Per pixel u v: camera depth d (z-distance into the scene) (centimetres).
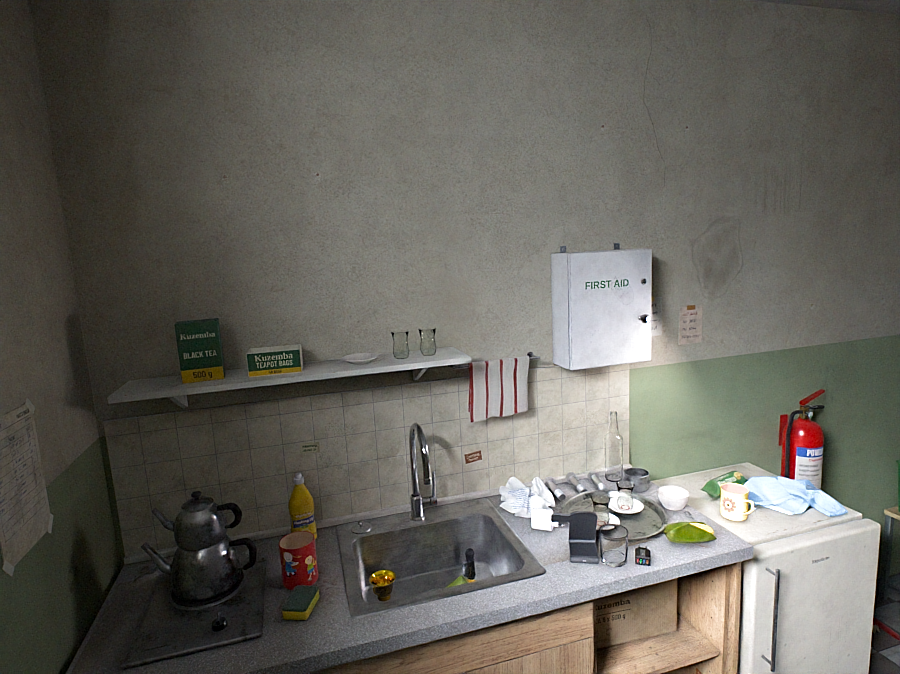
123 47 146.9
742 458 230.7
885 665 222.7
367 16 163.4
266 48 156.9
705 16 196.0
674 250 206.3
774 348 227.2
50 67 142.9
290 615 134.0
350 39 163.0
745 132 207.9
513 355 193.2
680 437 219.7
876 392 248.2
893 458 257.8
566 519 153.7
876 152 228.0
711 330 216.6
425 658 135.0
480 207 182.0
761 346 225.1
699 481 211.8
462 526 181.8
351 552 163.0
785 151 214.6
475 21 172.8
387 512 184.7
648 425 214.3
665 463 219.4
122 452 160.3
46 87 143.3
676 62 195.3
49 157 143.5
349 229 170.7
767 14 203.3
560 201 190.0
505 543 167.5
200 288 160.8
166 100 151.5
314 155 164.7
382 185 171.7
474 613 133.4
